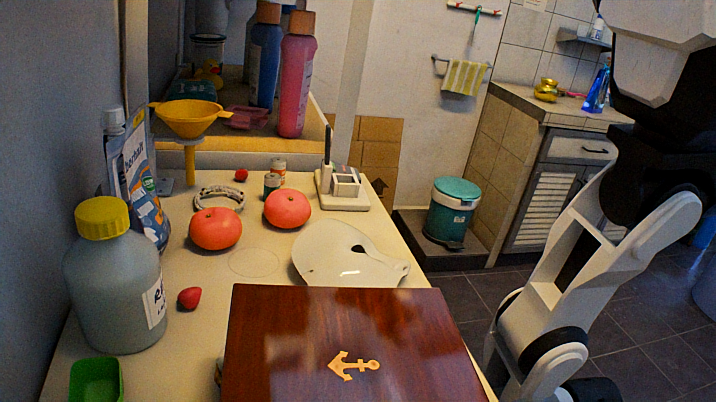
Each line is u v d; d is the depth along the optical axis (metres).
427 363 0.307
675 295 1.998
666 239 0.590
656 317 1.814
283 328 0.320
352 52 0.731
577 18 1.900
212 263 0.530
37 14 0.336
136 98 0.681
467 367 0.307
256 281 0.513
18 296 0.323
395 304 0.363
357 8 0.692
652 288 2.037
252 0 1.566
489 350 0.888
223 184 0.719
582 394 0.963
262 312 0.331
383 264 0.529
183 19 1.300
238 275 0.518
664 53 0.478
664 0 0.450
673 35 0.448
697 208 0.567
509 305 0.812
